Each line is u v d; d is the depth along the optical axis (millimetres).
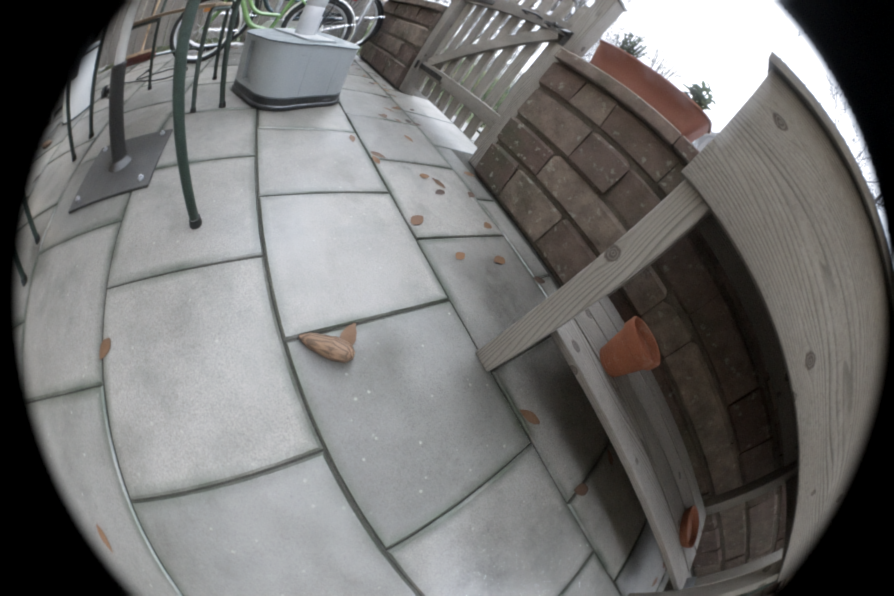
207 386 307
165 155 417
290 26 927
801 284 139
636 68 577
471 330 665
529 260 1005
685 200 268
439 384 540
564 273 995
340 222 641
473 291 747
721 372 578
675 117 555
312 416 385
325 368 441
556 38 771
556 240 992
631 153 704
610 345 543
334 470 357
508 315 766
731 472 493
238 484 256
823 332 104
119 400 179
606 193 818
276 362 398
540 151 953
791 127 90
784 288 164
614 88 641
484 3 924
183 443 234
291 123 771
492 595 304
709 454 585
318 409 396
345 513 317
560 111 844
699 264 617
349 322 517
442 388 538
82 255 178
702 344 640
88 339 160
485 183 1198
